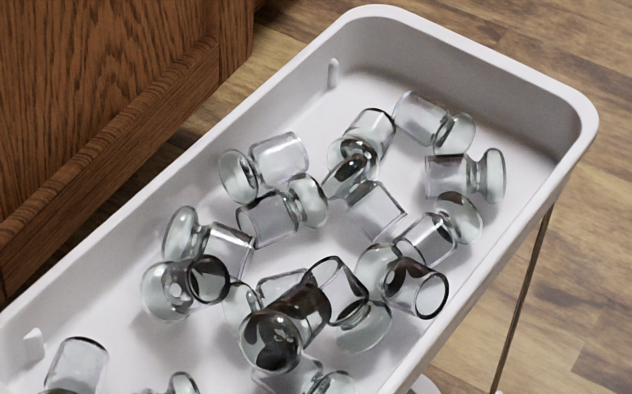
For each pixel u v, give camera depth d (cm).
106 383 61.4
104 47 84.3
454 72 77.0
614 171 115.5
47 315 61.4
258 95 71.2
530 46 128.4
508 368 98.2
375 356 63.7
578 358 99.4
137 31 87.6
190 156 67.3
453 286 67.4
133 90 90.8
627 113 121.7
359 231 69.9
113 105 89.0
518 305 80.5
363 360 63.4
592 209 111.7
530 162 75.0
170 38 92.6
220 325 64.5
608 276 106.0
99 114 87.6
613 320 102.5
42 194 84.2
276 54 124.7
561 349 99.9
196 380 61.9
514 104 75.6
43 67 78.4
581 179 114.5
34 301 59.8
